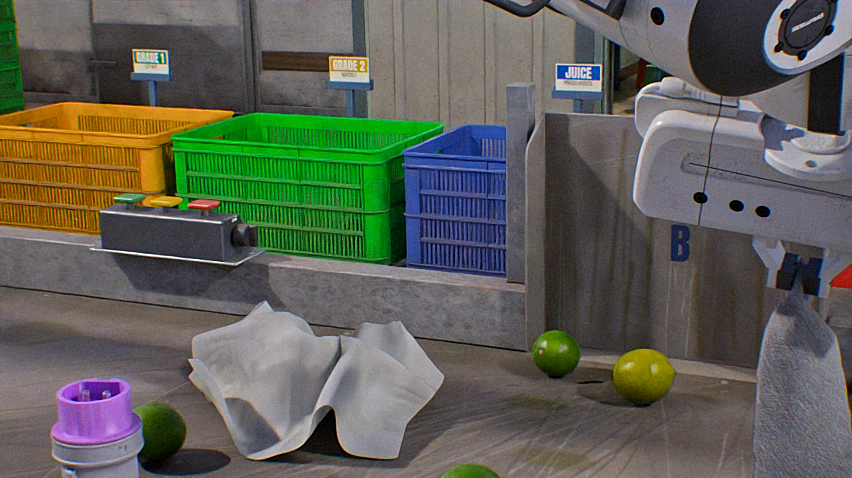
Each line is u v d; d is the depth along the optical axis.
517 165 1.342
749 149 0.716
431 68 4.956
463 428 1.172
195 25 7.348
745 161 0.723
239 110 7.364
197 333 1.449
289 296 1.470
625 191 1.321
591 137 1.322
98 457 0.818
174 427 1.095
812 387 0.782
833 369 0.789
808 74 0.644
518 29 4.775
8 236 1.620
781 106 0.665
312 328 1.456
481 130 3.358
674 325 1.335
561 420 1.186
